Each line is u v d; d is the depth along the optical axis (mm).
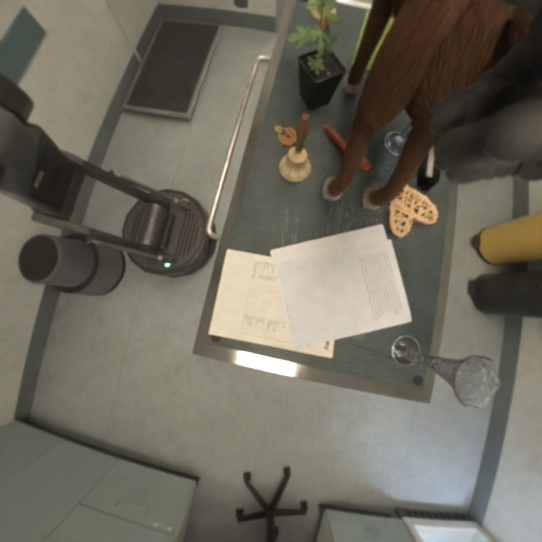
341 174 371
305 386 1258
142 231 990
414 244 486
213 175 1411
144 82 1423
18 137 413
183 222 1114
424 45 158
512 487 980
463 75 153
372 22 350
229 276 478
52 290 1268
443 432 1221
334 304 468
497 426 1167
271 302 470
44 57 912
